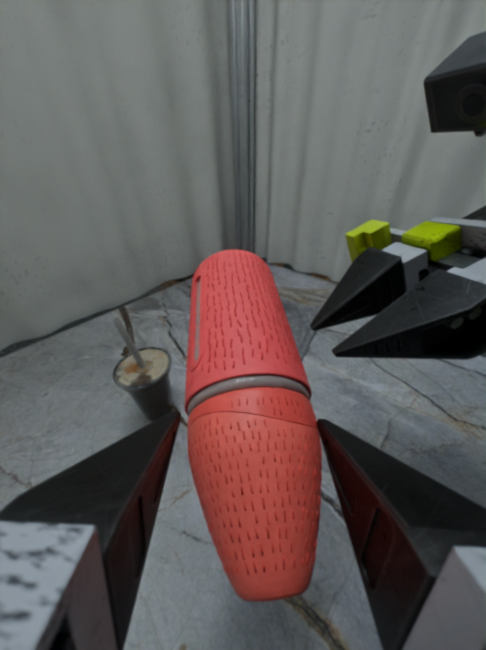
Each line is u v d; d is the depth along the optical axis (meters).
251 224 0.734
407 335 0.104
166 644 0.175
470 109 0.114
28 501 0.052
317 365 0.396
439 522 0.053
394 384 0.359
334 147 0.521
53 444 0.301
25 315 0.454
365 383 0.362
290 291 0.606
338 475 0.083
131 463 0.067
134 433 0.083
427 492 0.062
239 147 0.624
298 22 0.474
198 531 0.227
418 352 0.109
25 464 0.283
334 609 0.186
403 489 0.062
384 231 0.173
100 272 0.519
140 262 0.590
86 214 0.460
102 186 0.465
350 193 0.529
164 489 0.256
